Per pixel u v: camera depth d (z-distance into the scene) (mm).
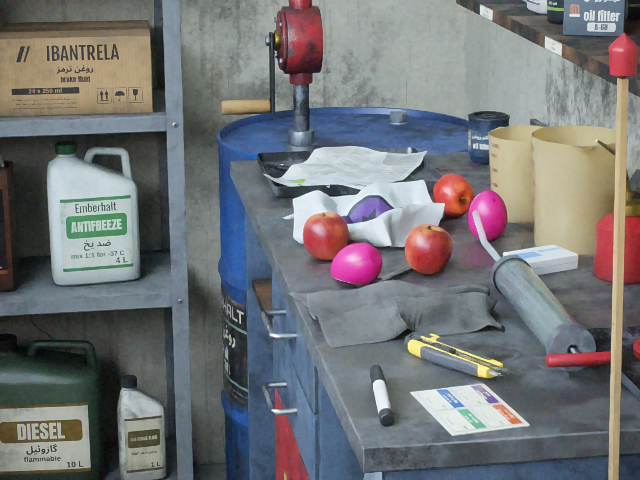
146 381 3685
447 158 2925
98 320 3626
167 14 3118
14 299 3242
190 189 3576
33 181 3514
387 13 3538
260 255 2943
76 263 3312
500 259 2106
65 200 3271
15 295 3268
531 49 3072
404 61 3575
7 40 3136
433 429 1665
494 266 2106
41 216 3538
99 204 3291
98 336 3636
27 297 3254
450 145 3194
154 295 3276
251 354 2994
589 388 1779
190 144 3548
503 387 1783
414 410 1717
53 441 3415
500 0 2492
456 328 1977
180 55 3144
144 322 3645
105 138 3513
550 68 2954
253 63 3521
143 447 3455
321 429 2090
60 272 3314
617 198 1558
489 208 2346
